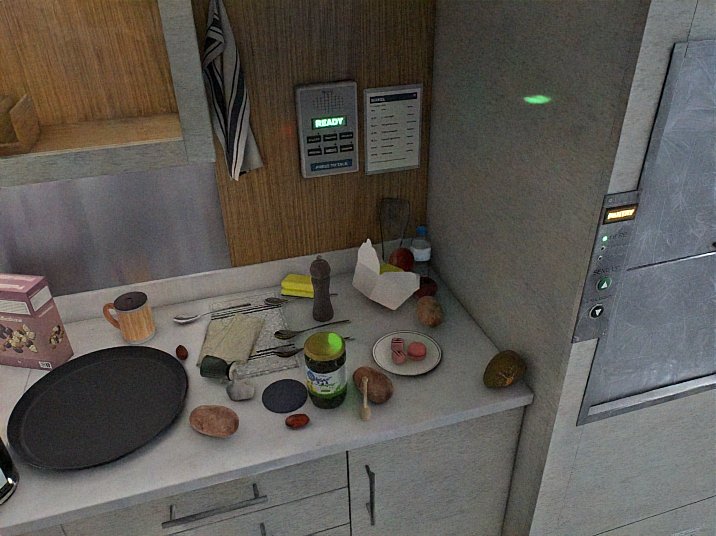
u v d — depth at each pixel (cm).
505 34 107.8
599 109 86.3
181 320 145.2
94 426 114.3
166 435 112.4
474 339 136.1
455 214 144.0
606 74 83.6
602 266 94.9
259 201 145.3
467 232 138.9
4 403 121.3
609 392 119.1
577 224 96.3
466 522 141.0
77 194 131.4
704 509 155.8
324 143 138.9
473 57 121.3
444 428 120.0
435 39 137.9
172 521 104.3
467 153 131.7
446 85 136.3
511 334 125.9
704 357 122.9
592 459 125.7
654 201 95.1
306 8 125.5
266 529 119.5
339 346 112.1
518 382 122.9
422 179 156.2
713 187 97.6
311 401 119.5
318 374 111.7
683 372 123.5
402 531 134.8
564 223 99.9
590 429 119.5
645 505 144.3
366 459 117.6
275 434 111.9
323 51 131.3
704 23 77.6
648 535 153.7
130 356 133.2
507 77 109.7
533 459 125.9
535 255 110.8
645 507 144.9
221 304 151.0
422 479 126.7
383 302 142.0
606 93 84.3
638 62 77.6
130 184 133.8
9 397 122.9
